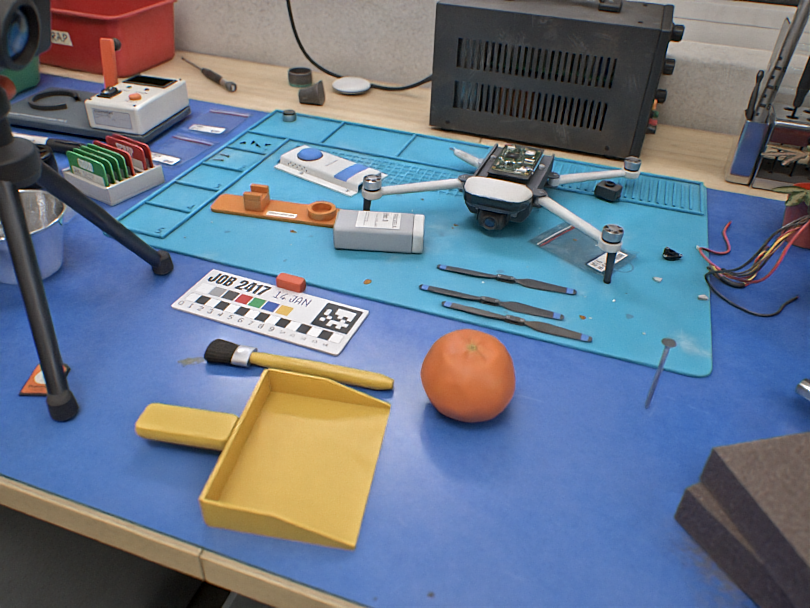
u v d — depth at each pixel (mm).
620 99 770
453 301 559
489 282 584
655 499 407
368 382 470
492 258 616
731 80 867
